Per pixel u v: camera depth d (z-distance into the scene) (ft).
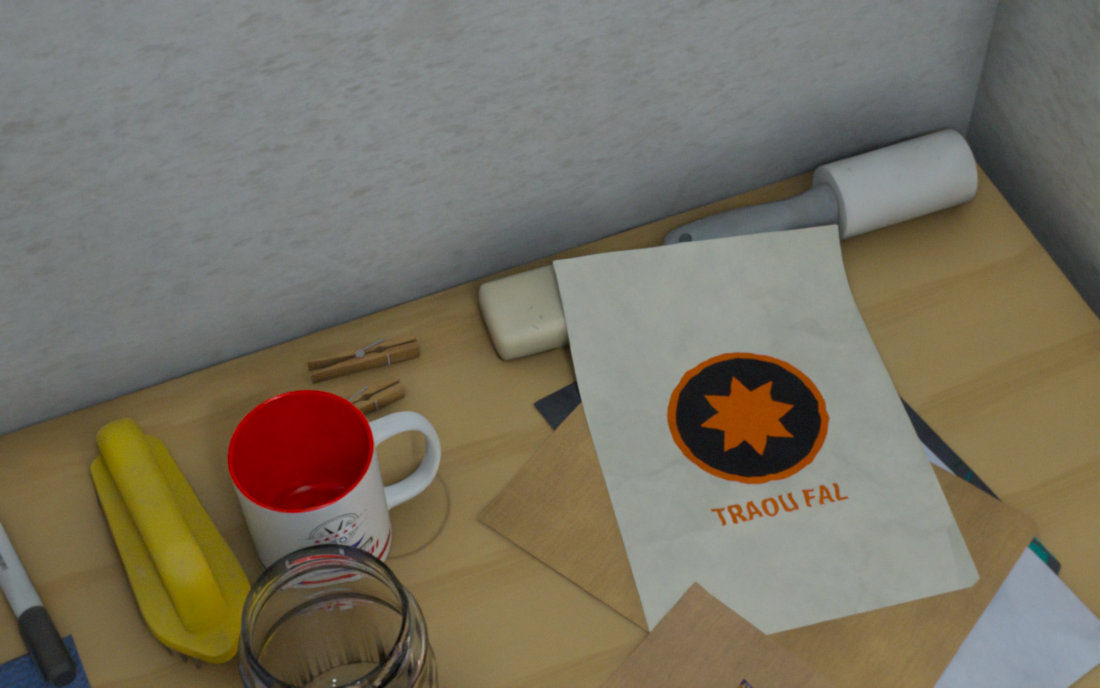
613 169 3.439
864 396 3.280
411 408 3.319
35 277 3.028
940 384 3.308
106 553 3.128
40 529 3.167
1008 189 3.726
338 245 3.289
